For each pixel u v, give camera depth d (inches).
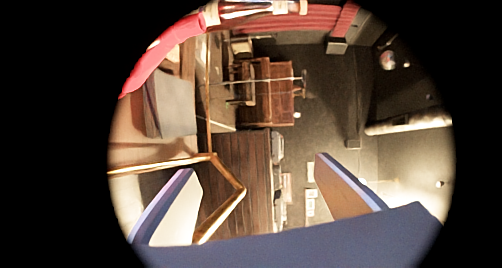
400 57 106.89
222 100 103.34
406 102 109.75
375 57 142.33
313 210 161.38
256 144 64.35
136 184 37.00
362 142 155.30
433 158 88.21
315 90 151.56
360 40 137.95
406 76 105.04
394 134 128.22
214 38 86.94
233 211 66.45
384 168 145.59
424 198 96.12
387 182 141.14
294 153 157.21
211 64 85.18
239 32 116.42
